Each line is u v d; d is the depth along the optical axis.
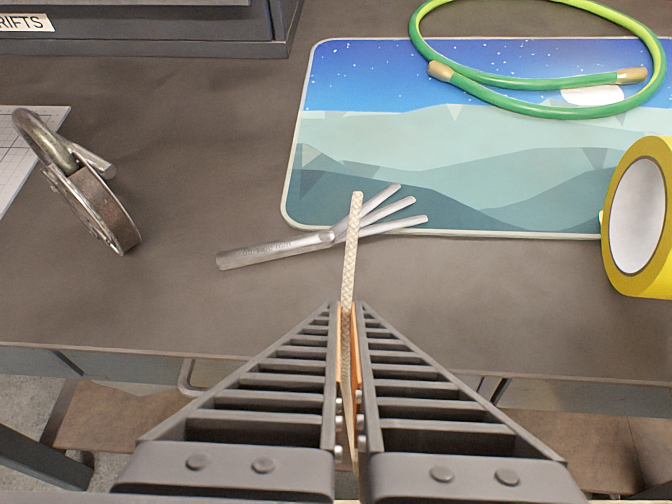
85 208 0.332
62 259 0.404
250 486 0.087
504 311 0.355
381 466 0.094
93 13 0.532
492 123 0.470
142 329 0.361
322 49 0.559
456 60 0.533
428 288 0.370
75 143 0.463
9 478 1.163
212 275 0.387
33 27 0.553
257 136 0.482
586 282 0.366
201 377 0.453
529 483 0.091
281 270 0.386
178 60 0.568
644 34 0.528
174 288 0.381
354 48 0.557
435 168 0.438
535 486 0.090
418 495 0.087
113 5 0.522
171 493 0.087
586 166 0.430
